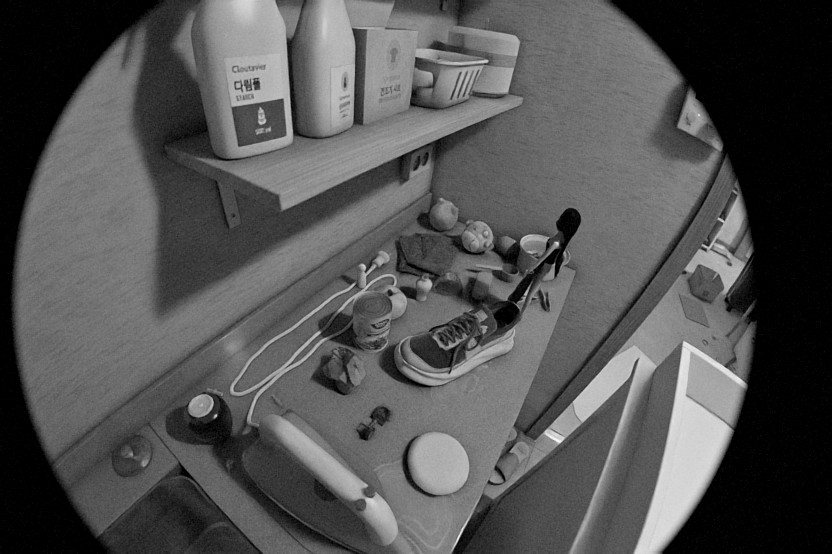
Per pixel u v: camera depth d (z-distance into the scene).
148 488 0.438
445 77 0.499
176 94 0.348
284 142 0.354
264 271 0.615
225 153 0.322
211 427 0.455
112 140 0.314
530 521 0.648
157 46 0.301
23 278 0.284
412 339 0.617
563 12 0.607
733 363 1.823
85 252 0.341
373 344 0.640
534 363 0.668
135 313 0.431
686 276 2.515
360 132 0.420
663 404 0.452
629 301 0.873
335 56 0.339
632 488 0.386
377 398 0.586
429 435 0.522
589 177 0.775
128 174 0.346
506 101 0.677
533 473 0.925
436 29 0.696
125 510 0.409
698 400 0.518
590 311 0.963
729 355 1.875
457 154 0.952
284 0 0.391
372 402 0.579
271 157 0.340
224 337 0.585
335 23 0.323
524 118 0.791
